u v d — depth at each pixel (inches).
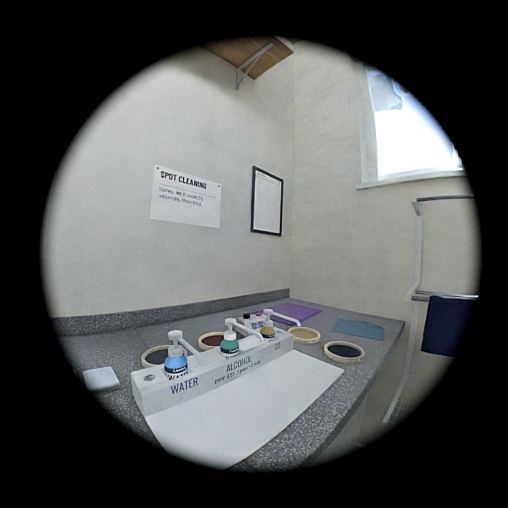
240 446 9.02
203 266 33.17
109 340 20.31
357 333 26.47
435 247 29.31
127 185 24.49
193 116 30.62
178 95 28.40
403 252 32.97
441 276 28.50
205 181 32.84
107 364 15.58
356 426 20.45
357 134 38.95
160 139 27.15
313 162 46.82
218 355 16.00
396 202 33.88
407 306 32.08
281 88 46.98
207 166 33.09
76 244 20.58
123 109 22.91
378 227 36.19
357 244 39.04
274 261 46.41
